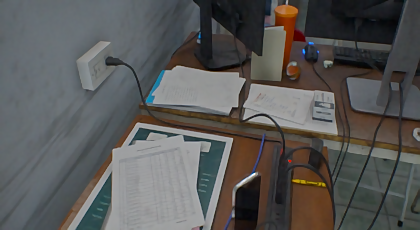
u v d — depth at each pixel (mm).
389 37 982
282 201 716
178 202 735
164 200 740
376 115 1001
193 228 684
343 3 955
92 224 712
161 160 844
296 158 886
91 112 886
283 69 1240
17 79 628
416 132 913
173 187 771
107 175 828
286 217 689
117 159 850
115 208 724
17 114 637
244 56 1299
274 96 1076
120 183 783
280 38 1097
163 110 1055
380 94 999
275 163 818
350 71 1225
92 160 917
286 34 1164
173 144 894
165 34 1355
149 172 811
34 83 672
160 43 1313
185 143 897
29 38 646
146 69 1207
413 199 1752
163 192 759
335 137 927
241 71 1239
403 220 1648
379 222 1641
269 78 1177
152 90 1103
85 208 746
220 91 1084
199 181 807
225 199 778
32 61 660
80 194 877
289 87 1140
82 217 727
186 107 1034
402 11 879
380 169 1933
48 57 704
